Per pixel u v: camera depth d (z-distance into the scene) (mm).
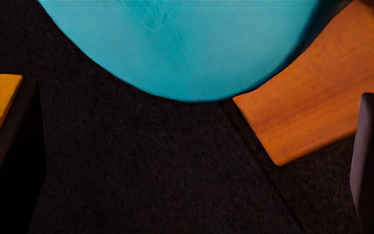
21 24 1588
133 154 1620
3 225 89
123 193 1696
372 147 100
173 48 246
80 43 263
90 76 1567
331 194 1419
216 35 235
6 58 1661
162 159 1585
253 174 1486
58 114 1670
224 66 239
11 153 92
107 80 1550
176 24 241
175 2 237
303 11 216
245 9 226
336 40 335
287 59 227
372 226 99
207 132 1490
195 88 249
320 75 347
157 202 1658
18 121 97
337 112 353
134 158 1624
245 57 234
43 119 1702
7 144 92
